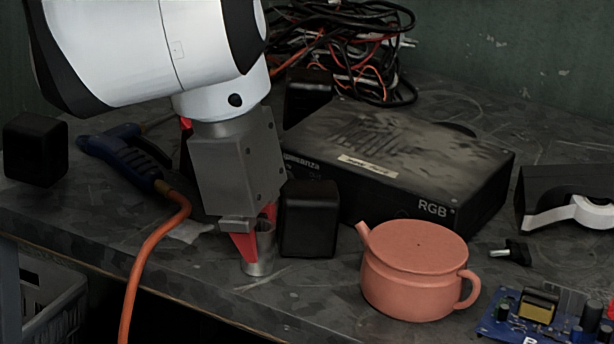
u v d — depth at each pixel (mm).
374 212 1136
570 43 1351
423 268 1004
